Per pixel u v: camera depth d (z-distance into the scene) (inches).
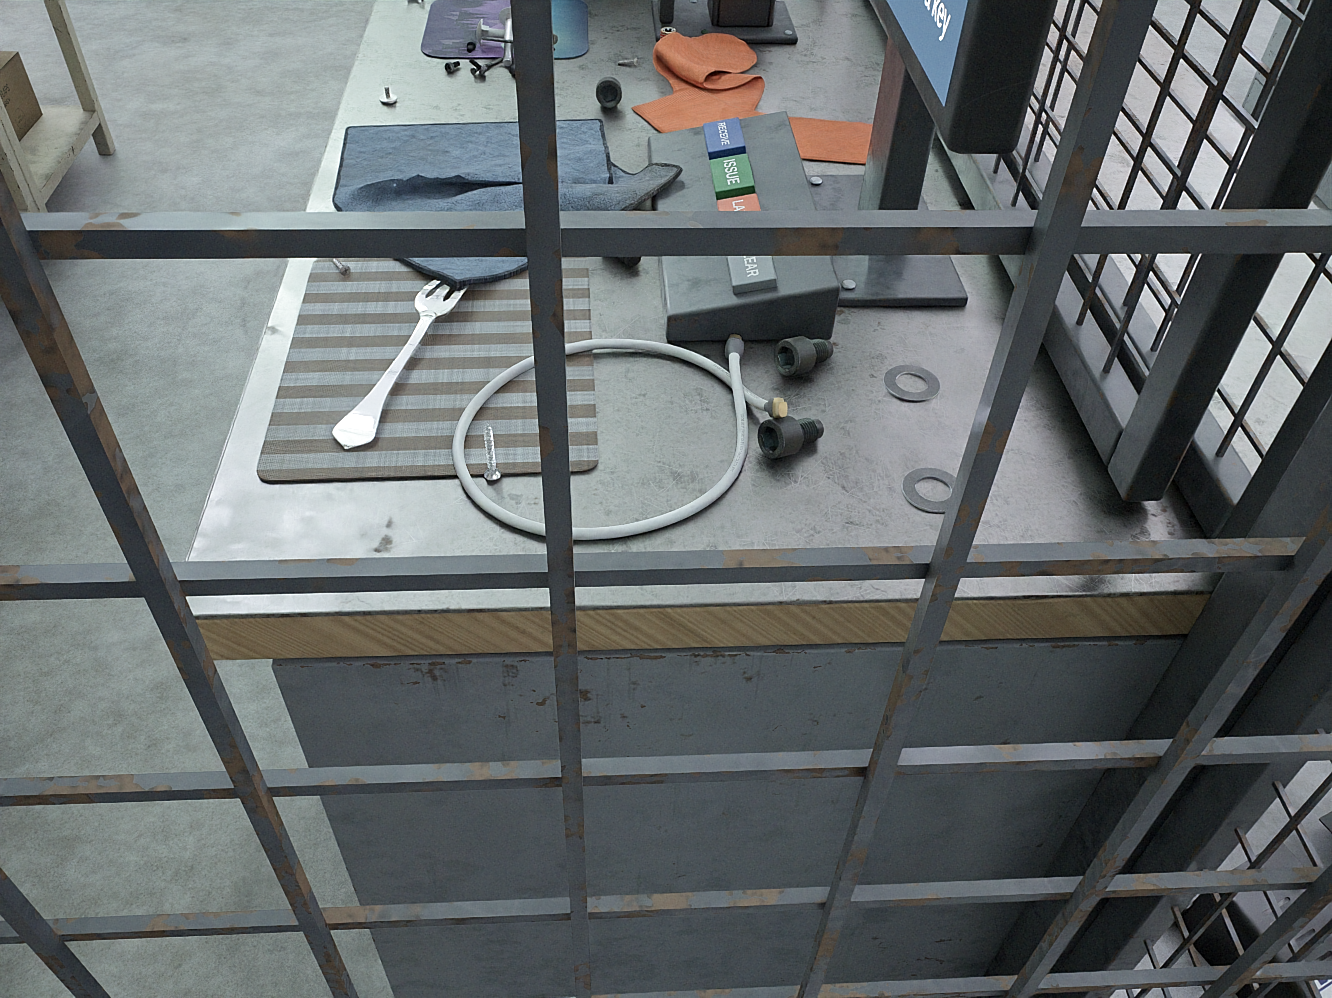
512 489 24.96
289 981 53.44
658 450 26.05
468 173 33.44
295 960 54.17
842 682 25.03
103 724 63.47
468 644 23.25
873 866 31.67
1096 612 23.70
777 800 28.66
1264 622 6.03
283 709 64.56
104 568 5.45
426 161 35.43
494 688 24.43
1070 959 31.91
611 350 28.79
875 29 44.72
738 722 25.95
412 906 8.30
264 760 62.10
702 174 33.29
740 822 29.38
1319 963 10.19
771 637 23.68
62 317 4.27
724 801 28.54
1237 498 23.57
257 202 105.44
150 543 5.08
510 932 33.43
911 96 28.70
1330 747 7.24
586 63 41.53
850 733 26.57
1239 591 22.32
